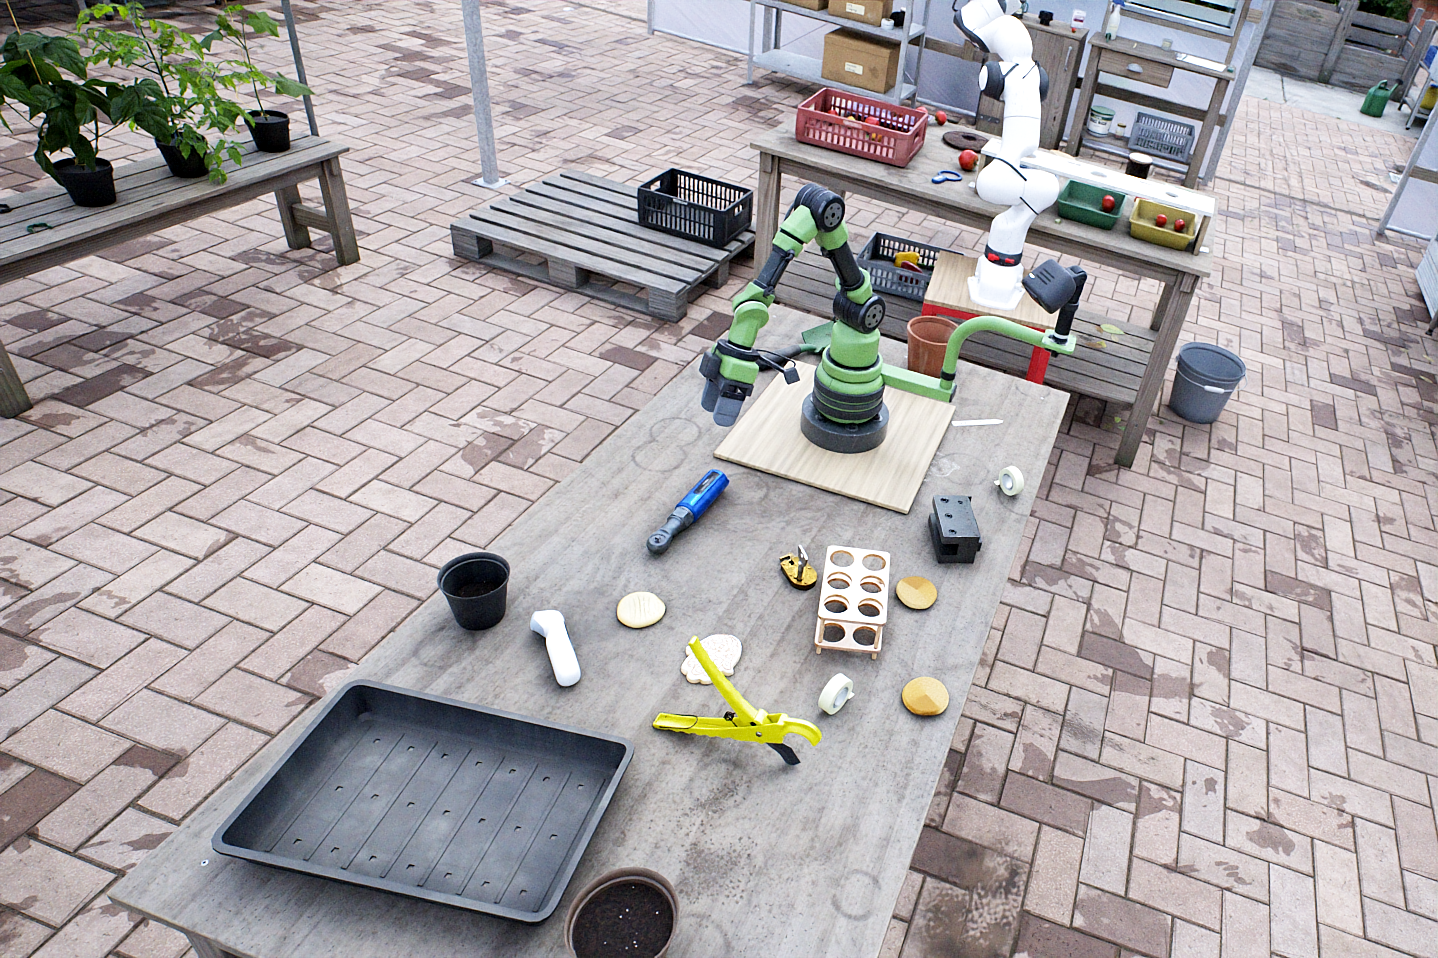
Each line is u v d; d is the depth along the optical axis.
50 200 2.681
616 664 1.325
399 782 1.125
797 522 1.640
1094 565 2.930
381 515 2.540
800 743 1.276
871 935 1.084
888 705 1.356
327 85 4.934
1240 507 3.339
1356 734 2.560
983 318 1.695
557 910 1.042
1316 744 2.501
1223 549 3.122
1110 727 2.418
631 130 5.227
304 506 2.514
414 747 1.164
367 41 5.604
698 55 6.683
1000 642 2.593
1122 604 2.809
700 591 1.467
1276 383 4.186
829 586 1.409
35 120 4.006
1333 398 4.178
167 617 2.160
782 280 3.580
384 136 4.553
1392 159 8.046
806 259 3.768
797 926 1.077
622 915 0.975
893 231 4.767
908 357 2.085
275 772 1.058
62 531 2.300
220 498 2.482
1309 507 3.423
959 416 2.014
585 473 1.640
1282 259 5.507
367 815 1.086
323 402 2.878
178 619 2.161
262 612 2.220
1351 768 2.457
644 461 1.697
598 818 1.085
